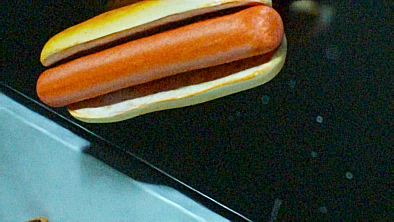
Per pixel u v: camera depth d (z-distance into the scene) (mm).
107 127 444
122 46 374
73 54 392
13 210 516
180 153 427
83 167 467
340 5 345
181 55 351
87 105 399
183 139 421
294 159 393
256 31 326
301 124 382
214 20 342
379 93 355
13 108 478
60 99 393
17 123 477
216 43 337
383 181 375
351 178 382
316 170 390
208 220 442
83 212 485
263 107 388
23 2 432
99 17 381
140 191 454
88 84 381
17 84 462
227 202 426
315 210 401
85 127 452
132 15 366
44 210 501
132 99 387
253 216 422
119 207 468
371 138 368
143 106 382
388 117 359
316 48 360
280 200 409
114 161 462
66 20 423
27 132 476
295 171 396
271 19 328
